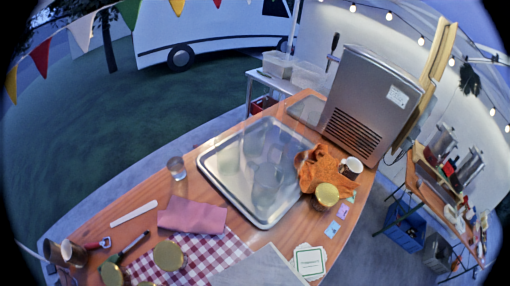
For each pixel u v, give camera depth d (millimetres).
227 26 3233
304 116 889
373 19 1049
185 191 520
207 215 467
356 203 551
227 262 383
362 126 608
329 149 739
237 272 365
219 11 2859
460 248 816
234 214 492
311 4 1381
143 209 440
